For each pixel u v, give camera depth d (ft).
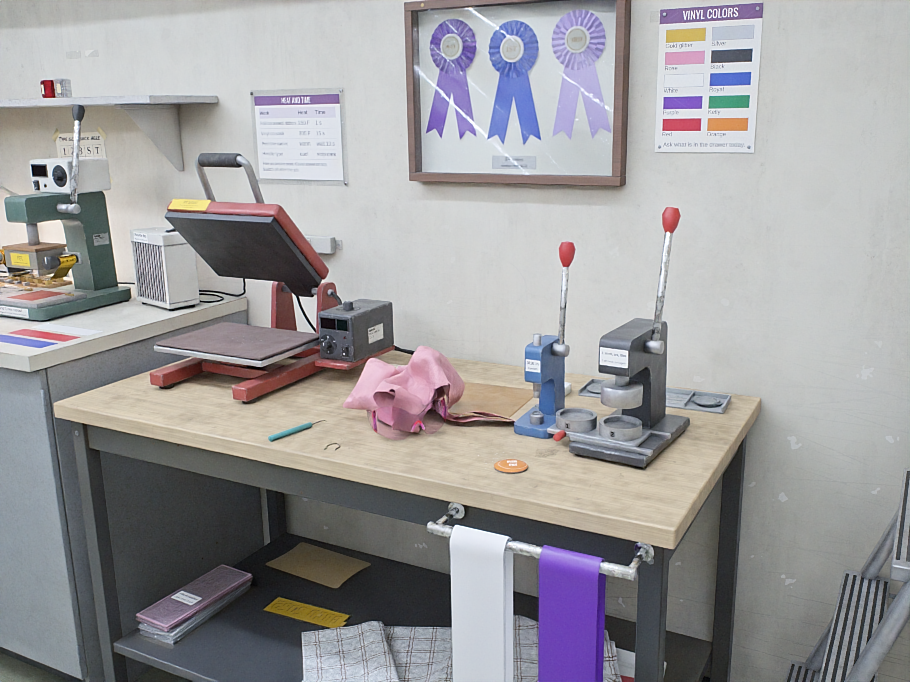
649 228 6.258
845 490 6.029
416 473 4.929
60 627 6.938
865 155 5.509
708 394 6.091
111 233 8.847
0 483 6.879
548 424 5.487
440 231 7.063
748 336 6.102
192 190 8.209
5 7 8.831
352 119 7.214
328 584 7.437
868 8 5.323
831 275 5.761
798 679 6.053
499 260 6.874
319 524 8.407
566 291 5.395
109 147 8.589
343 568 7.649
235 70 7.662
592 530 4.437
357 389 5.733
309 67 7.297
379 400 5.628
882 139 5.445
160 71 8.065
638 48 6.013
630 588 6.983
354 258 7.518
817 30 5.478
